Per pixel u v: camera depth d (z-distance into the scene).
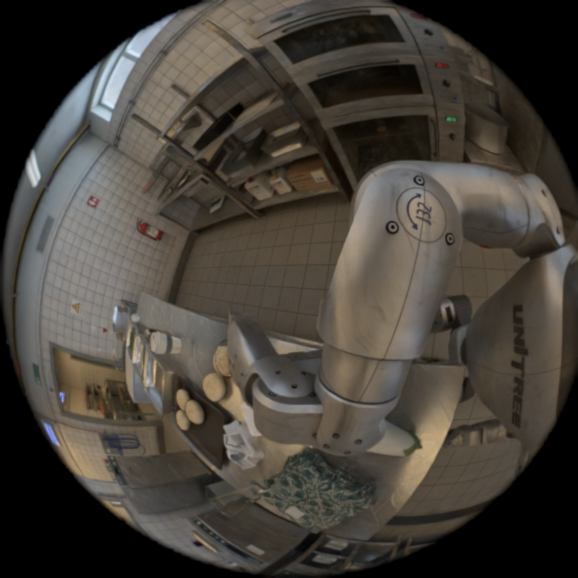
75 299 1.138
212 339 0.551
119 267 1.775
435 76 0.253
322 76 0.488
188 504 0.655
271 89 0.947
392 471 0.195
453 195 0.072
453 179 0.071
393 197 0.073
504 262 0.699
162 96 0.797
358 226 0.082
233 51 0.514
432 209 0.067
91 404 1.830
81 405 1.443
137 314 1.107
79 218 1.090
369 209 0.079
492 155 0.505
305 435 0.099
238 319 0.219
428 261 0.069
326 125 0.799
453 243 0.067
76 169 0.779
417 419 0.225
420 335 0.073
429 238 0.068
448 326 0.390
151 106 0.867
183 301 2.462
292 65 0.438
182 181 1.663
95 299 1.438
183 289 2.567
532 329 0.058
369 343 0.077
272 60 0.650
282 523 0.575
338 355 0.091
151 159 1.711
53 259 0.770
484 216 0.067
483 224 0.071
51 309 0.734
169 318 0.770
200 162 1.235
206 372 0.525
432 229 0.068
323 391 0.096
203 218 2.511
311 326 1.346
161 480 0.635
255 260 1.868
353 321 0.080
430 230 0.068
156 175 1.499
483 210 0.065
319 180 1.394
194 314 0.648
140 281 2.082
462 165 0.070
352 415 0.082
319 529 0.128
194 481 0.902
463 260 0.901
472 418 0.542
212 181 1.474
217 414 0.448
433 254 0.069
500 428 0.097
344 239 1.426
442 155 0.705
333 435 0.085
